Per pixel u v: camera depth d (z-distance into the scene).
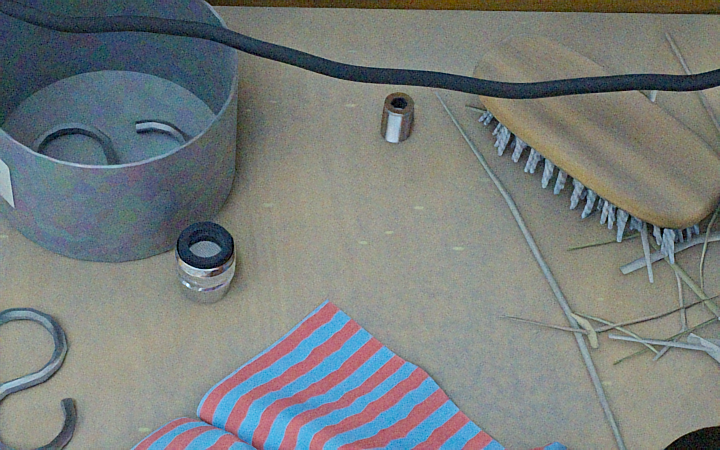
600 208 0.695
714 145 0.719
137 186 0.640
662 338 0.664
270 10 0.759
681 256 0.686
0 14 0.671
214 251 0.661
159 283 0.675
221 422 0.630
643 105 0.682
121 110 0.721
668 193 0.657
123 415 0.641
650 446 0.637
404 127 0.709
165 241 0.676
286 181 0.705
